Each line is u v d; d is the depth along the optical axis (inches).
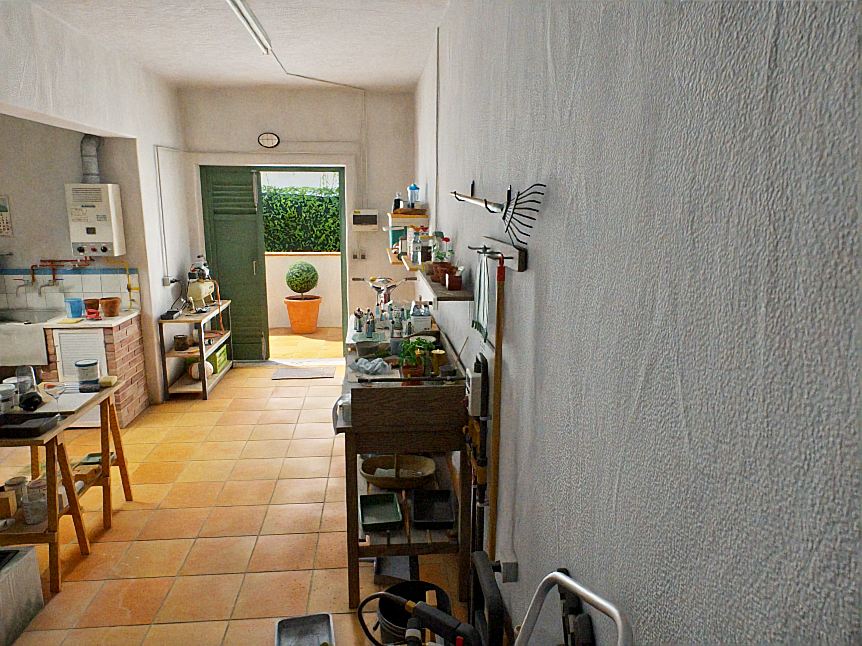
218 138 228.53
